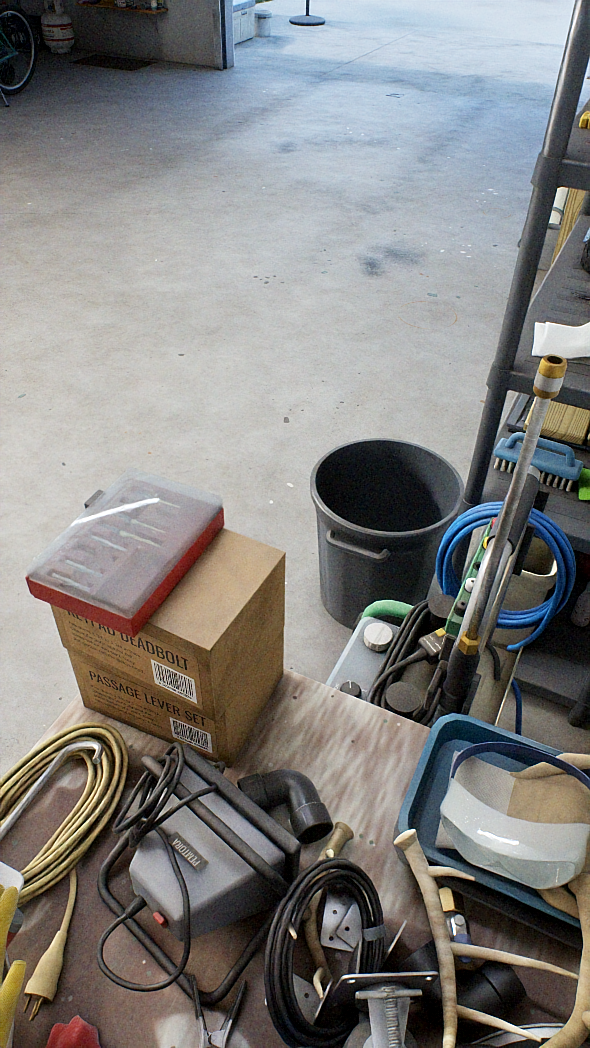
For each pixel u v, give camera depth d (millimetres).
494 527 1010
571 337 1468
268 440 2778
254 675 959
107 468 2635
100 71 7183
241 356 3231
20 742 1829
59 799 947
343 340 3354
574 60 1048
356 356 3250
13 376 3074
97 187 4773
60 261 3923
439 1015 753
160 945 824
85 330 3375
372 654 1449
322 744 1013
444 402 2993
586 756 895
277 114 6158
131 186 4800
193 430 2816
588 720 1907
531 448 731
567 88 1071
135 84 6825
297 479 2610
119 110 6153
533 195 1184
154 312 3518
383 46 8396
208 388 3036
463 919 803
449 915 825
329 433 2819
